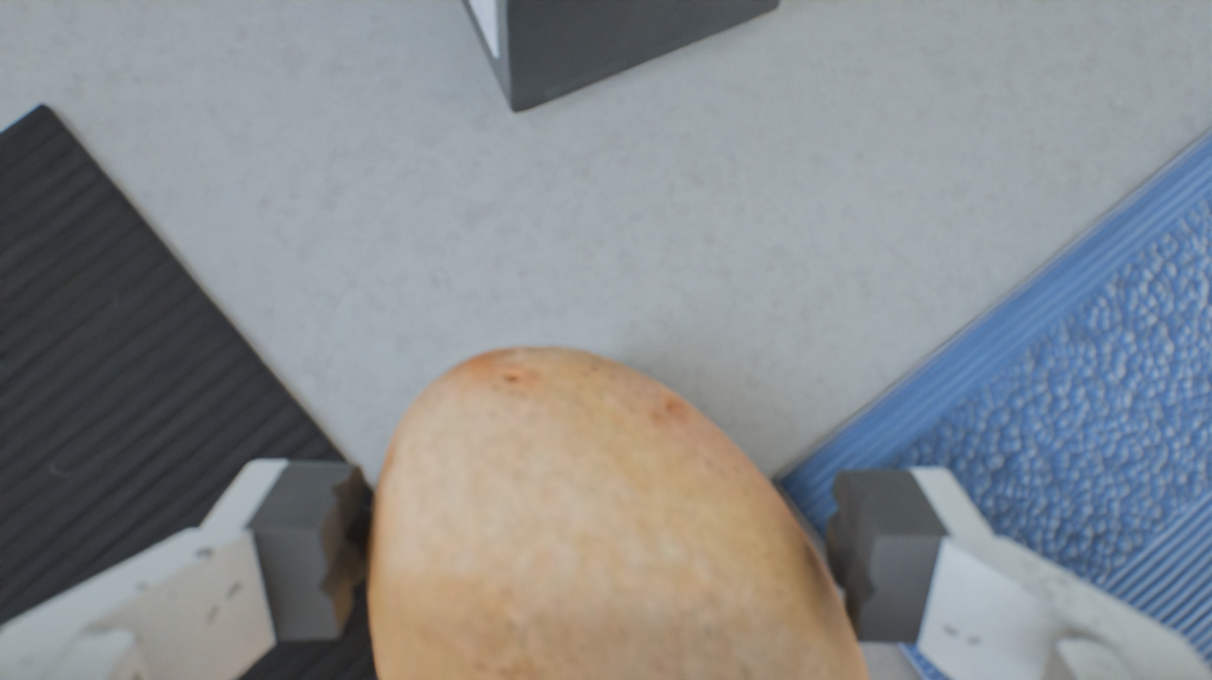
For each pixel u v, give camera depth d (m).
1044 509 0.154
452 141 0.158
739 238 0.160
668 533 0.095
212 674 0.093
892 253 0.162
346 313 0.153
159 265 0.149
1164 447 0.157
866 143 0.165
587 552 0.091
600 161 0.160
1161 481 0.156
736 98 0.164
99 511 0.144
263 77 0.157
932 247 0.163
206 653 0.091
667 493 0.098
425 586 0.093
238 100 0.156
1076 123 0.168
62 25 0.155
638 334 0.157
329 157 0.156
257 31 0.158
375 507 0.106
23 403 0.145
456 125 0.159
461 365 0.106
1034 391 0.154
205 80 0.156
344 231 0.155
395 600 0.096
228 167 0.155
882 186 0.164
